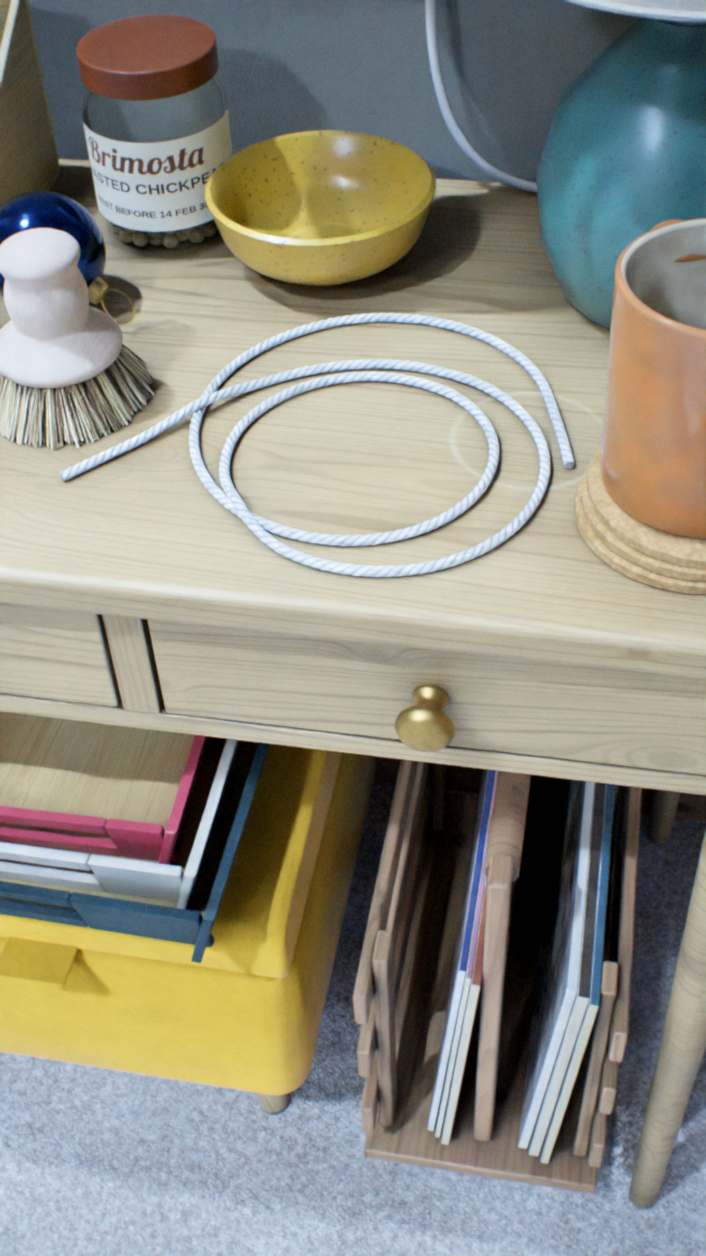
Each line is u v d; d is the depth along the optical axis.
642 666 0.550
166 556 0.584
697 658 0.541
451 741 0.632
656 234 0.532
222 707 0.645
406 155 0.732
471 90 0.783
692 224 0.536
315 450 0.629
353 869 1.044
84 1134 0.997
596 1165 0.903
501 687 0.601
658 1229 0.935
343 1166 0.974
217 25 0.784
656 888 1.122
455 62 0.774
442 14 0.757
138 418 0.651
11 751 0.862
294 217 0.753
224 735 0.659
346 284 0.724
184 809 0.801
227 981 0.832
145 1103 1.012
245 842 0.831
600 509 0.568
